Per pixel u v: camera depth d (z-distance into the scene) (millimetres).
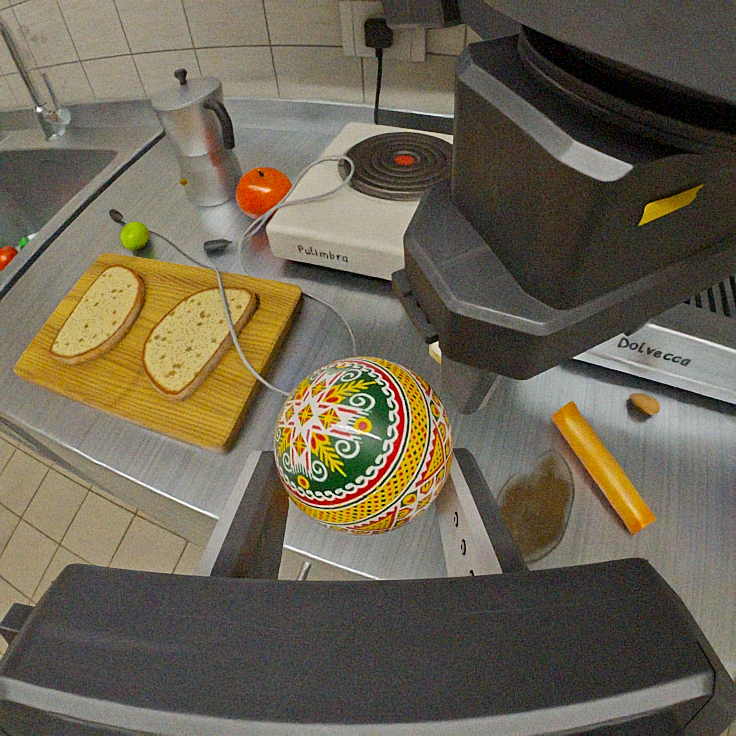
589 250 78
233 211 601
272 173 542
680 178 67
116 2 591
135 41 653
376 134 583
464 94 84
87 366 440
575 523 348
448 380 174
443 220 112
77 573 59
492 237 102
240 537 86
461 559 95
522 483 371
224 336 434
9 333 504
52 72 748
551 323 95
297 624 54
